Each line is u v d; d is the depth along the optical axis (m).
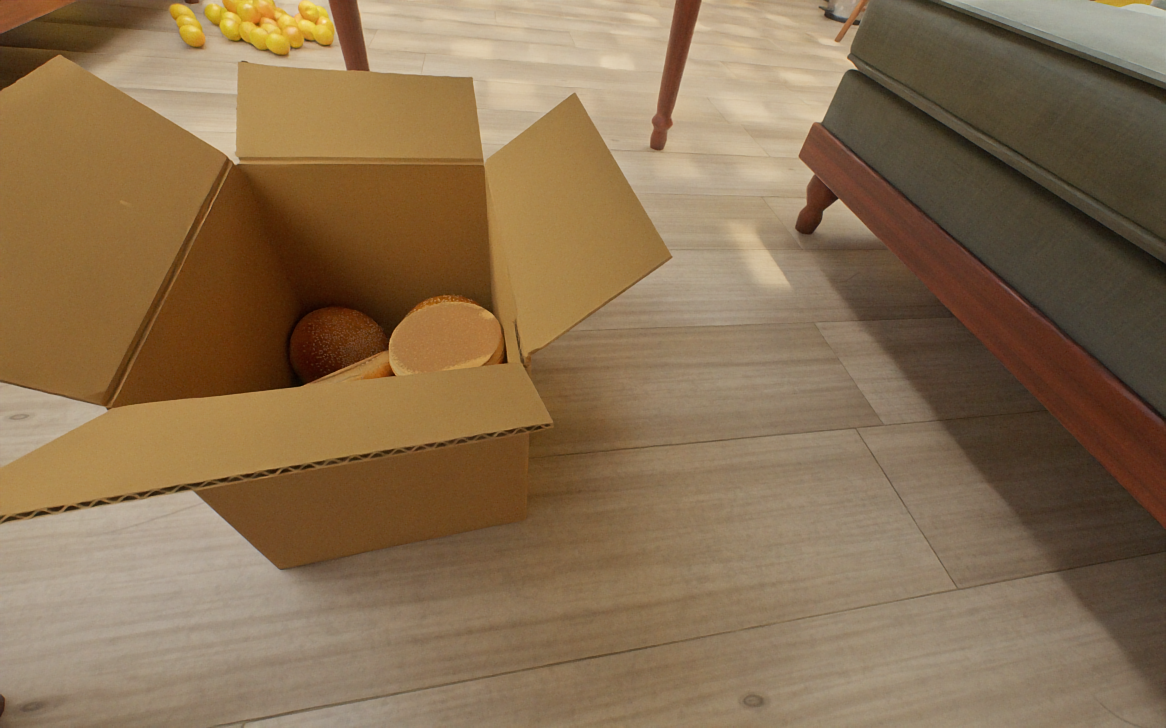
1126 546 0.549
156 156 0.354
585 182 0.358
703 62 1.716
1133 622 0.488
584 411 0.585
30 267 0.251
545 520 0.485
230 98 1.050
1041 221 0.511
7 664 0.358
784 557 0.489
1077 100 0.461
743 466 0.559
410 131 0.469
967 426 0.648
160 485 0.164
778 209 1.012
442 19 1.678
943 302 0.619
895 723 0.402
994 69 0.535
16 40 1.119
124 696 0.353
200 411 0.235
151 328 0.284
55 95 0.318
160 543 0.427
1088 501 0.587
